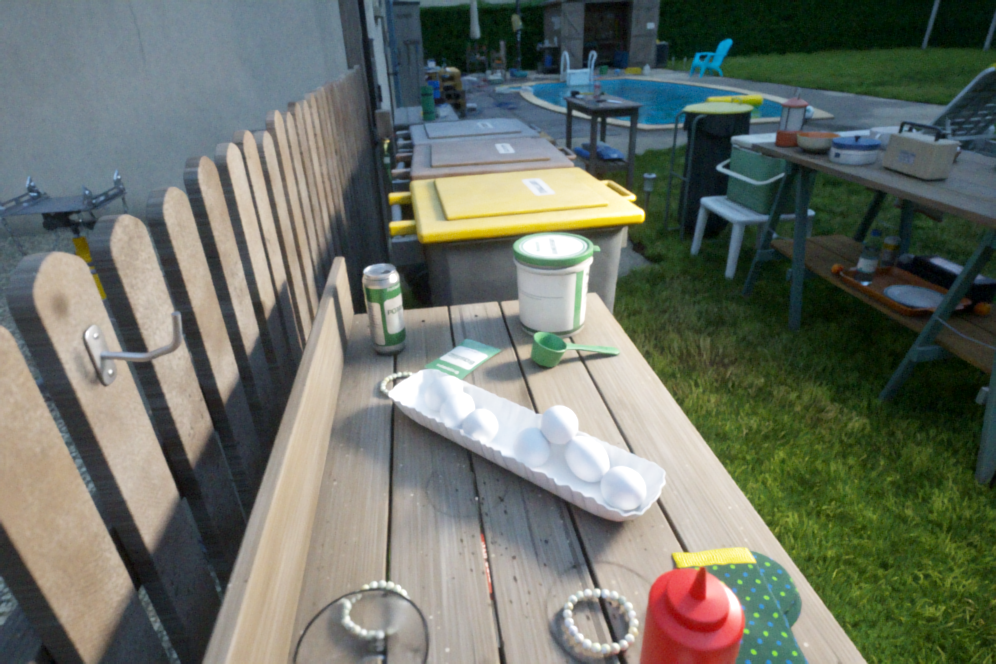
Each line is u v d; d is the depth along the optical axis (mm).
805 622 495
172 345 444
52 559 371
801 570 1471
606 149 4750
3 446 339
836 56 18772
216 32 4031
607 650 471
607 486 594
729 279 3060
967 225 3661
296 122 1272
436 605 525
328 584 551
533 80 15887
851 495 1675
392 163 3116
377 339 922
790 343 2474
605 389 826
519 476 672
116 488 454
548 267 897
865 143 2132
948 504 1646
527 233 1243
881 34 21140
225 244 744
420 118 4947
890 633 1312
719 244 3584
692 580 345
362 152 2713
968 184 1848
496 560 567
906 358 1937
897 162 2011
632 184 4670
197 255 651
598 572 549
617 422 758
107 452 442
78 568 395
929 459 1767
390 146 3074
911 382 2193
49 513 372
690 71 15571
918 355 1882
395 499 648
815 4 20373
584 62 19214
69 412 418
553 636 492
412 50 8243
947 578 1405
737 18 20329
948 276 2146
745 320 2655
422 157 1919
